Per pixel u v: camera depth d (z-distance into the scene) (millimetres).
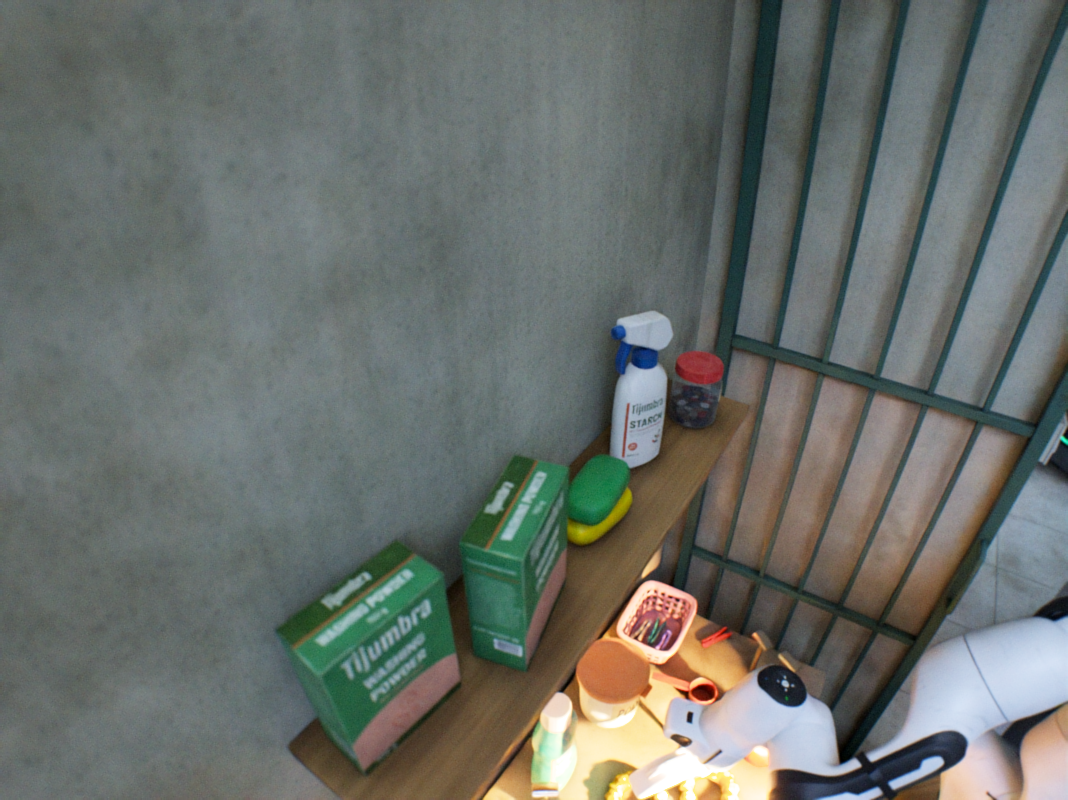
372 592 465
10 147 238
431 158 464
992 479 978
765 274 1066
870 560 1196
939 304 912
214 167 322
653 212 847
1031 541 2394
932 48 763
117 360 307
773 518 1295
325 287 418
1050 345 839
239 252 353
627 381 779
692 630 1269
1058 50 689
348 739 456
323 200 393
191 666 405
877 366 981
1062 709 737
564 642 618
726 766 805
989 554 2347
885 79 785
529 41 514
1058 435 908
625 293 848
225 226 340
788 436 1185
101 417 308
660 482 825
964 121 781
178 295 328
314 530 478
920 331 949
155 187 297
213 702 432
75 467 302
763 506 1296
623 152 721
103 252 285
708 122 926
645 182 797
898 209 887
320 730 530
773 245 1033
